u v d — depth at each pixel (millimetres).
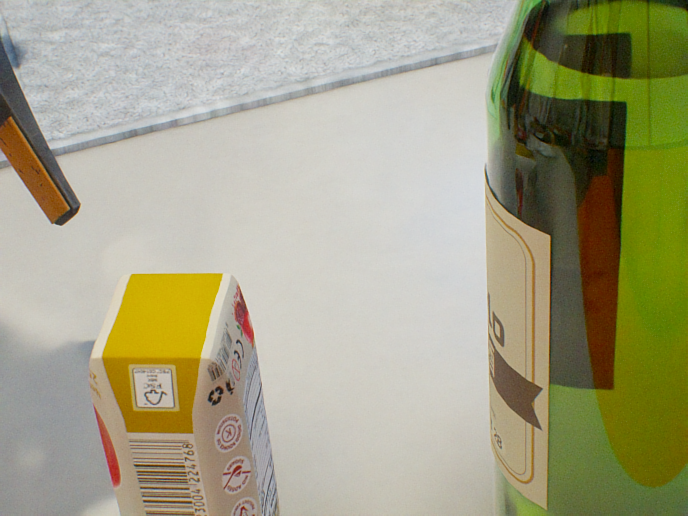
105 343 369
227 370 368
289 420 495
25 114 407
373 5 757
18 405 513
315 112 674
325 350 525
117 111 683
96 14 778
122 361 364
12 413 510
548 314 354
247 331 390
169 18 765
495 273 370
